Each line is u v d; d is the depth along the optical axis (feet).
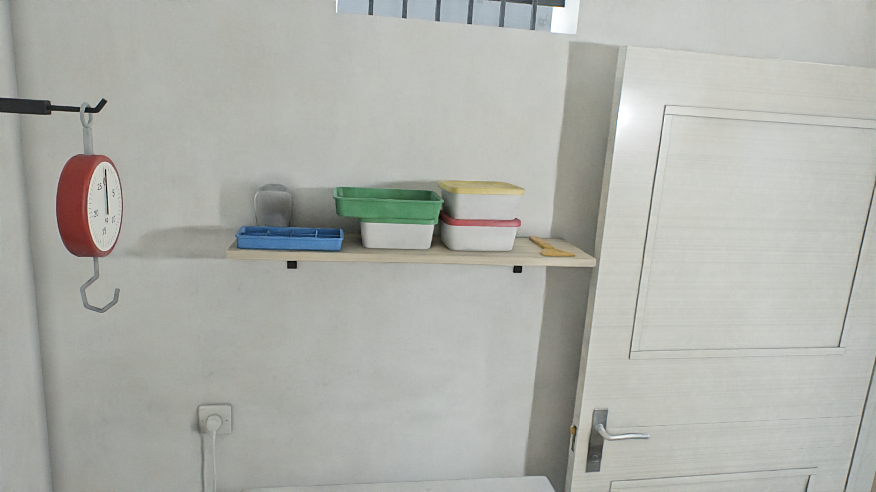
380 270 5.191
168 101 4.613
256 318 5.111
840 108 5.091
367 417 5.489
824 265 5.430
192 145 4.713
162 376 5.094
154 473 5.280
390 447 5.596
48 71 4.434
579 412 5.303
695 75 4.765
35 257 4.714
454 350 5.477
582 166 5.273
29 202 4.617
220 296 5.019
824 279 5.465
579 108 5.149
